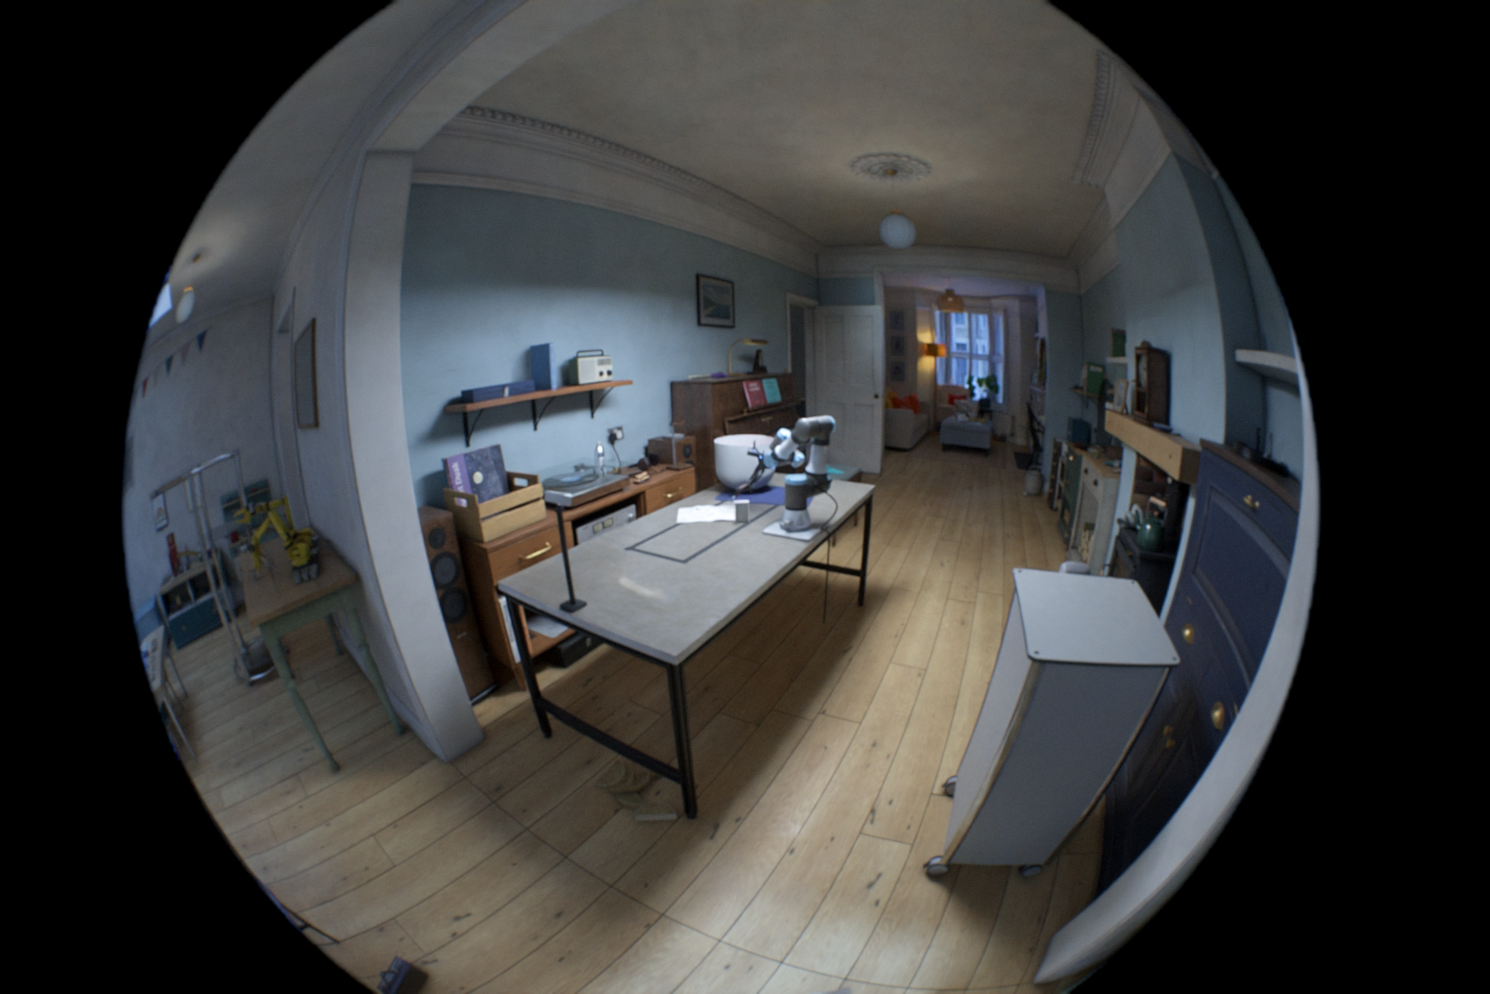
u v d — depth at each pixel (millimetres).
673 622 1320
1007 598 2689
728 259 3892
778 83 1600
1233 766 228
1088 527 2885
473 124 1563
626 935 906
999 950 634
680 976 766
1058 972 339
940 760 1541
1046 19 380
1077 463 3203
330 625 2042
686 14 992
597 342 2789
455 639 1834
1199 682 680
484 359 2133
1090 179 1713
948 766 1500
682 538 1934
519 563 1953
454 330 1945
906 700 1929
